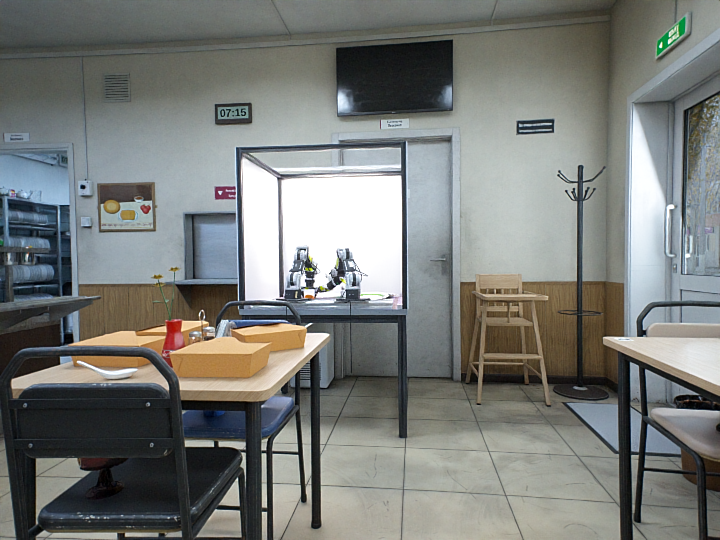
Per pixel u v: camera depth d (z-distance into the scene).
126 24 3.784
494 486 2.089
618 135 3.467
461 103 3.785
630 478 1.641
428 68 3.734
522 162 3.742
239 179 2.691
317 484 1.775
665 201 3.236
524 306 3.768
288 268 3.570
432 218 3.914
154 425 0.975
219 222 4.200
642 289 3.270
